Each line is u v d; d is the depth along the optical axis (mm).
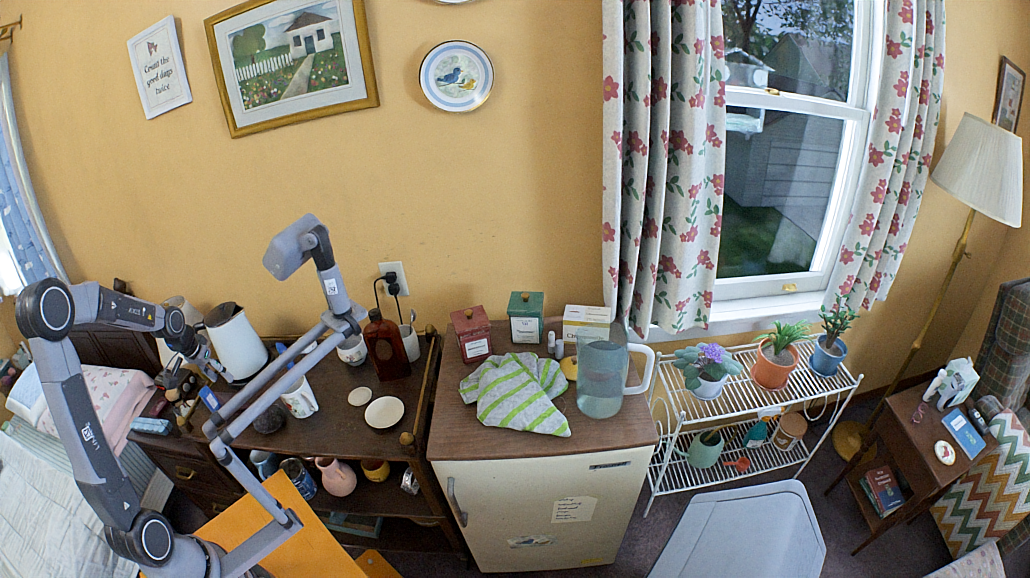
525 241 1079
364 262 1096
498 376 872
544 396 822
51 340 267
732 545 585
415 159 947
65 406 272
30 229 724
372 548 1153
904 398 950
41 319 249
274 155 911
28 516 490
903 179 877
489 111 892
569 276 1142
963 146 693
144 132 816
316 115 853
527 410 799
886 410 978
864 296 1077
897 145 792
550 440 780
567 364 935
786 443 1281
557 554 1090
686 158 857
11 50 464
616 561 1228
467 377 918
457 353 1017
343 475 979
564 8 765
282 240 481
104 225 956
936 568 765
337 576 631
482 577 1210
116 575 665
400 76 835
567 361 943
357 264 1098
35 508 536
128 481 348
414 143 925
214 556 455
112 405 1017
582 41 807
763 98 918
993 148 582
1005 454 602
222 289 1126
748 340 1311
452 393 902
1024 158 839
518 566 1147
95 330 1158
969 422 761
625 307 1065
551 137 930
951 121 828
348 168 948
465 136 922
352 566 654
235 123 841
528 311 970
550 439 782
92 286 358
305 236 492
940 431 795
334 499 1022
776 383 1054
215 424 441
